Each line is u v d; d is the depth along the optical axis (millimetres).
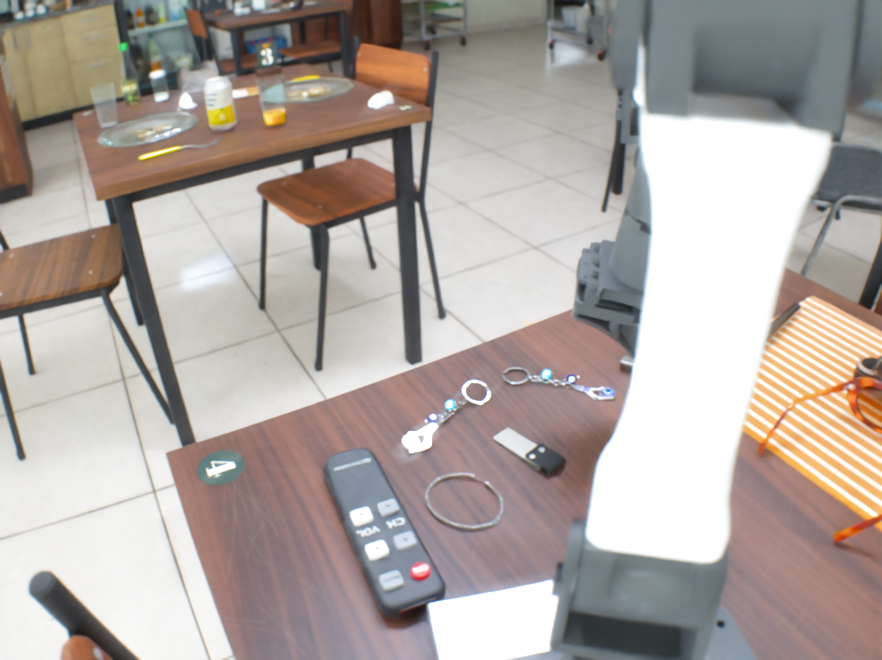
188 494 549
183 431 1643
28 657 1107
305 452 590
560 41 6401
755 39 181
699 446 242
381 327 2117
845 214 2558
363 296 2296
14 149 3397
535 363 679
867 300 757
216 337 2134
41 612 1207
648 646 296
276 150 1437
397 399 647
